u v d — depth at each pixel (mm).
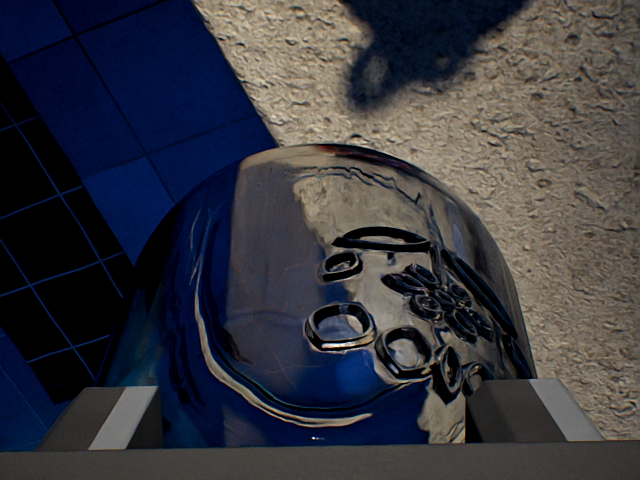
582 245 537
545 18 479
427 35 491
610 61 485
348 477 74
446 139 517
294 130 526
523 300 560
